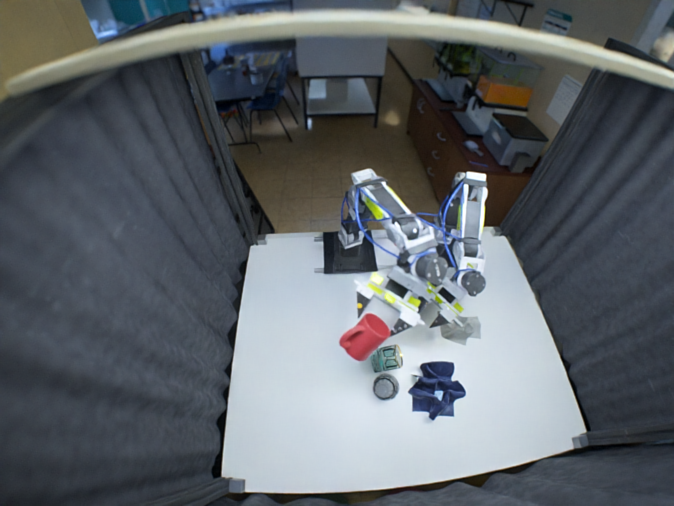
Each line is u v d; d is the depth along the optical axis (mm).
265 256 1190
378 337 603
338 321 1004
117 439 361
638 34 840
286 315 1020
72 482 256
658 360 514
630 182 594
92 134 351
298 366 903
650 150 522
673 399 456
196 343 692
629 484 337
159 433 476
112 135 405
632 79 530
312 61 2699
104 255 386
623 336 637
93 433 316
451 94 2391
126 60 205
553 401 782
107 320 379
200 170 759
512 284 1081
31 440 219
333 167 2885
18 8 358
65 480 247
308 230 2336
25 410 223
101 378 346
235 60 3350
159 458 452
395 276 584
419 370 885
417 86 2642
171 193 603
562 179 874
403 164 2918
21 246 245
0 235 217
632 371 589
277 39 4162
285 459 724
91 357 339
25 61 410
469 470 683
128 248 463
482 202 773
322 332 978
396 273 583
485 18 2090
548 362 868
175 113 602
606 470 428
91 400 331
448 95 2388
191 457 575
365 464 714
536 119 1715
